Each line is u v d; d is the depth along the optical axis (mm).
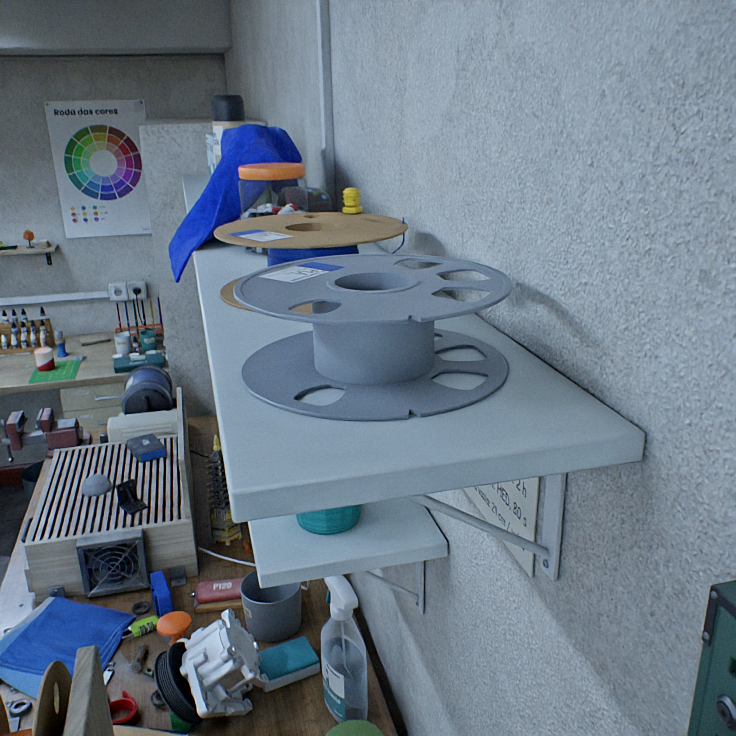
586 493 522
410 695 1113
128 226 3425
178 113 3319
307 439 438
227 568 1515
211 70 3294
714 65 356
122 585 1433
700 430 394
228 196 999
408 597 1060
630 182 432
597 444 431
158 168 2016
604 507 500
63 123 3215
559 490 548
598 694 537
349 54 1056
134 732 1082
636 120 420
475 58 629
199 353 2221
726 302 365
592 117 464
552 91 508
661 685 456
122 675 1239
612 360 471
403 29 808
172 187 2042
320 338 521
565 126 497
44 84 3149
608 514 496
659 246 412
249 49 2290
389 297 491
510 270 606
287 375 531
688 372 399
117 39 2738
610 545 498
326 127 1211
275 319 676
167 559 1464
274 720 1143
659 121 400
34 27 2660
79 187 3317
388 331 498
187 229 1055
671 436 420
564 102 495
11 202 3271
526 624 652
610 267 462
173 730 1092
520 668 677
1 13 2621
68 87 3176
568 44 482
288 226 768
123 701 1162
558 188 515
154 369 2065
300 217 818
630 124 426
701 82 365
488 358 556
